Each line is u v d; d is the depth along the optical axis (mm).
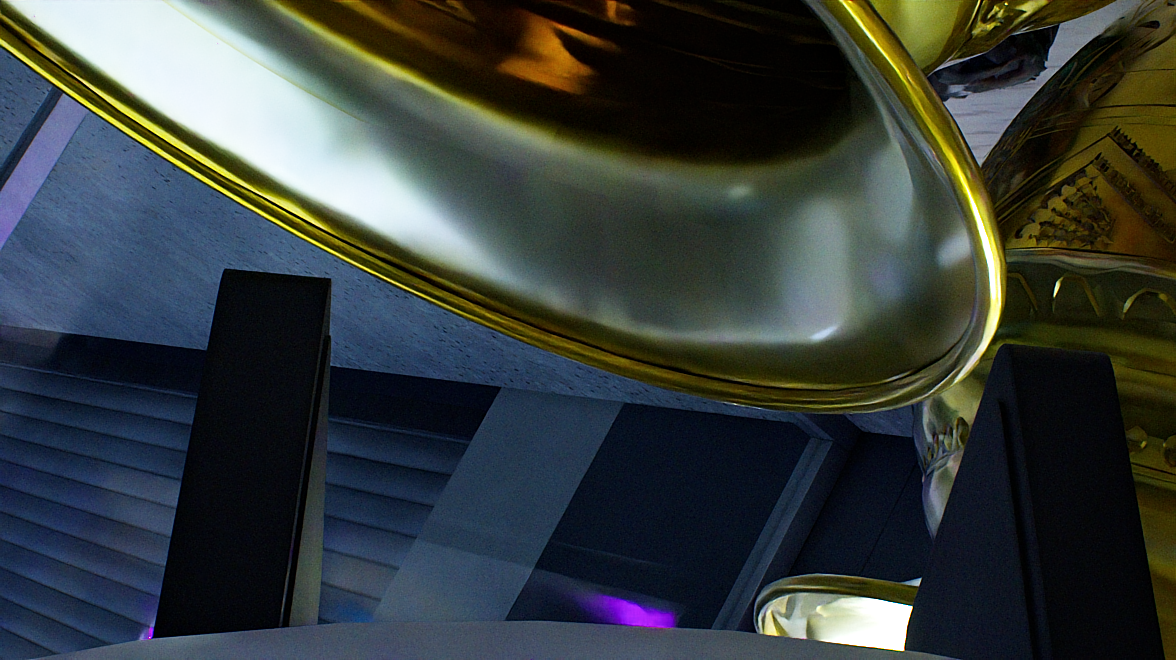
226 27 192
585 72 194
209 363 83
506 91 190
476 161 190
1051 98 242
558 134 186
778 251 168
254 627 75
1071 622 79
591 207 185
